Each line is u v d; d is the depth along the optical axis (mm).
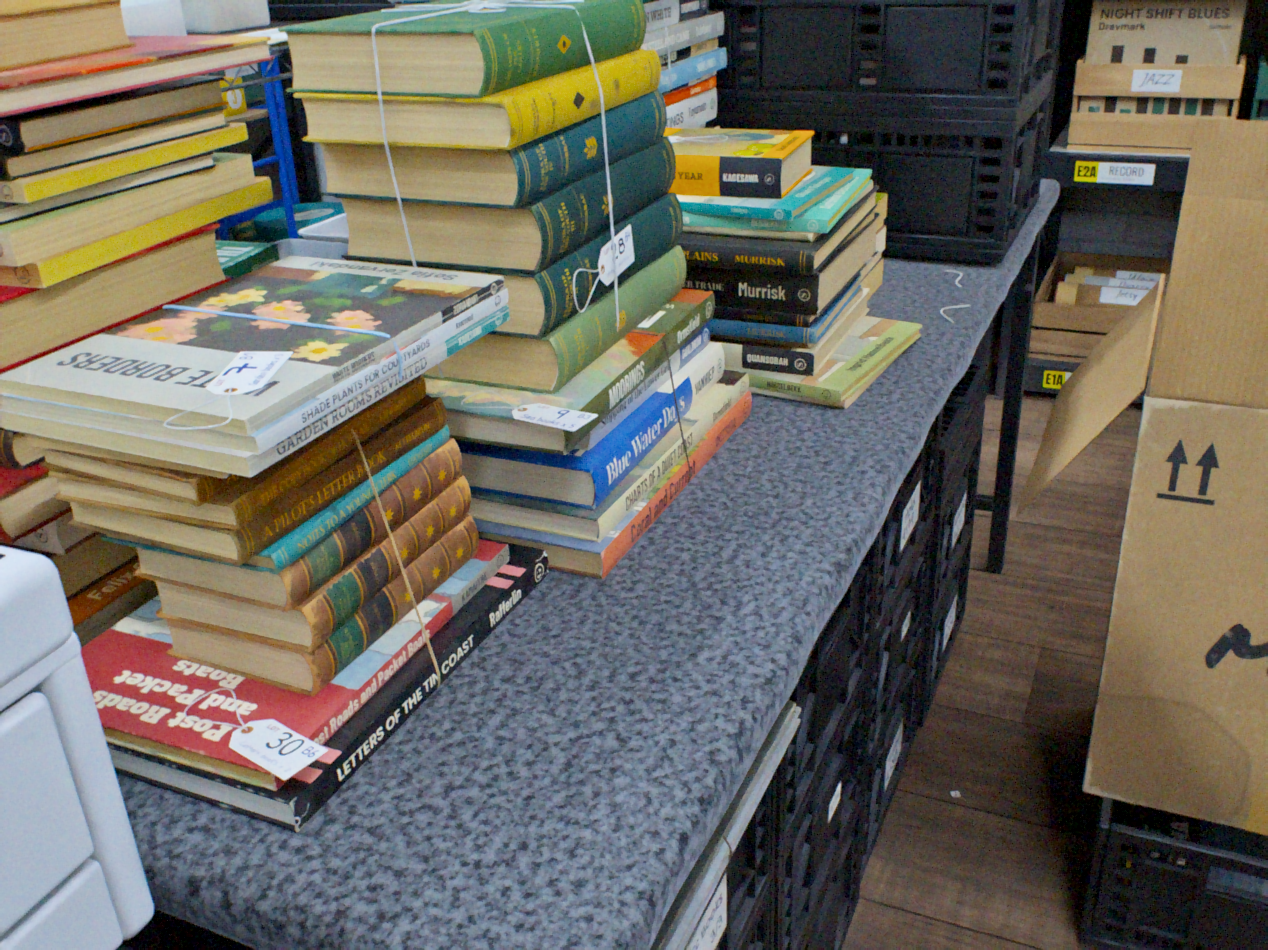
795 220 1132
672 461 1007
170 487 635
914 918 1562
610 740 730
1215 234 1156
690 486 1036
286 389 622
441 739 738
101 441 638
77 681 561
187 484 627
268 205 3823
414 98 788
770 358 1202
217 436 602
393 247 878
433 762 719
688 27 1433
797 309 1171
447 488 826
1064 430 1450
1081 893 1587
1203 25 2666
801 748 1157
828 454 1083
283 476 665
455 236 854
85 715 568
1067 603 2218
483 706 767
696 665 797
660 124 988
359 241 888
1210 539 1279
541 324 857
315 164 4468
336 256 2192
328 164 861
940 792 1774
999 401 3080
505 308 796
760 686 775
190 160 875
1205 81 2672
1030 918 1553
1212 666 1338
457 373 911
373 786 701
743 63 1673
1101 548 2392
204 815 685
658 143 1008
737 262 1131
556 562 917
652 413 988
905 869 1639
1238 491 1245
